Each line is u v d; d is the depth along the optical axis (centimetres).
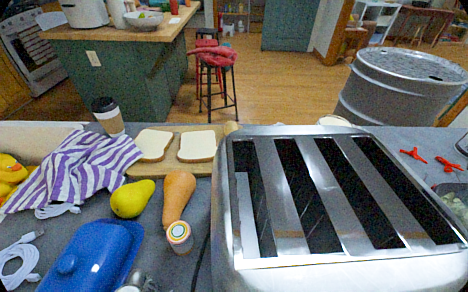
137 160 48.1
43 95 252.8
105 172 43.6
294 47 398.2
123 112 185.0
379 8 420.3
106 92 170.7
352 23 352.7
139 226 36.7
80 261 28.2
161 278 32.1
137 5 220.7
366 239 18.5
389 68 123.0
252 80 299.0
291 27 373.3
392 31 480.0
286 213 20.2
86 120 215.6
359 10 429.3
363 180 23.7
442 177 49.3
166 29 151.8
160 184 45.8
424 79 105.4
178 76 268.3
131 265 32.1
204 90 272.0
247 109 239.0
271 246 19.8
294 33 380.3
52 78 260.6
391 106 119.8
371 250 17.8
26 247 34.1
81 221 38.8
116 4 139.4
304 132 30.5
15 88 219.4
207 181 46.8
